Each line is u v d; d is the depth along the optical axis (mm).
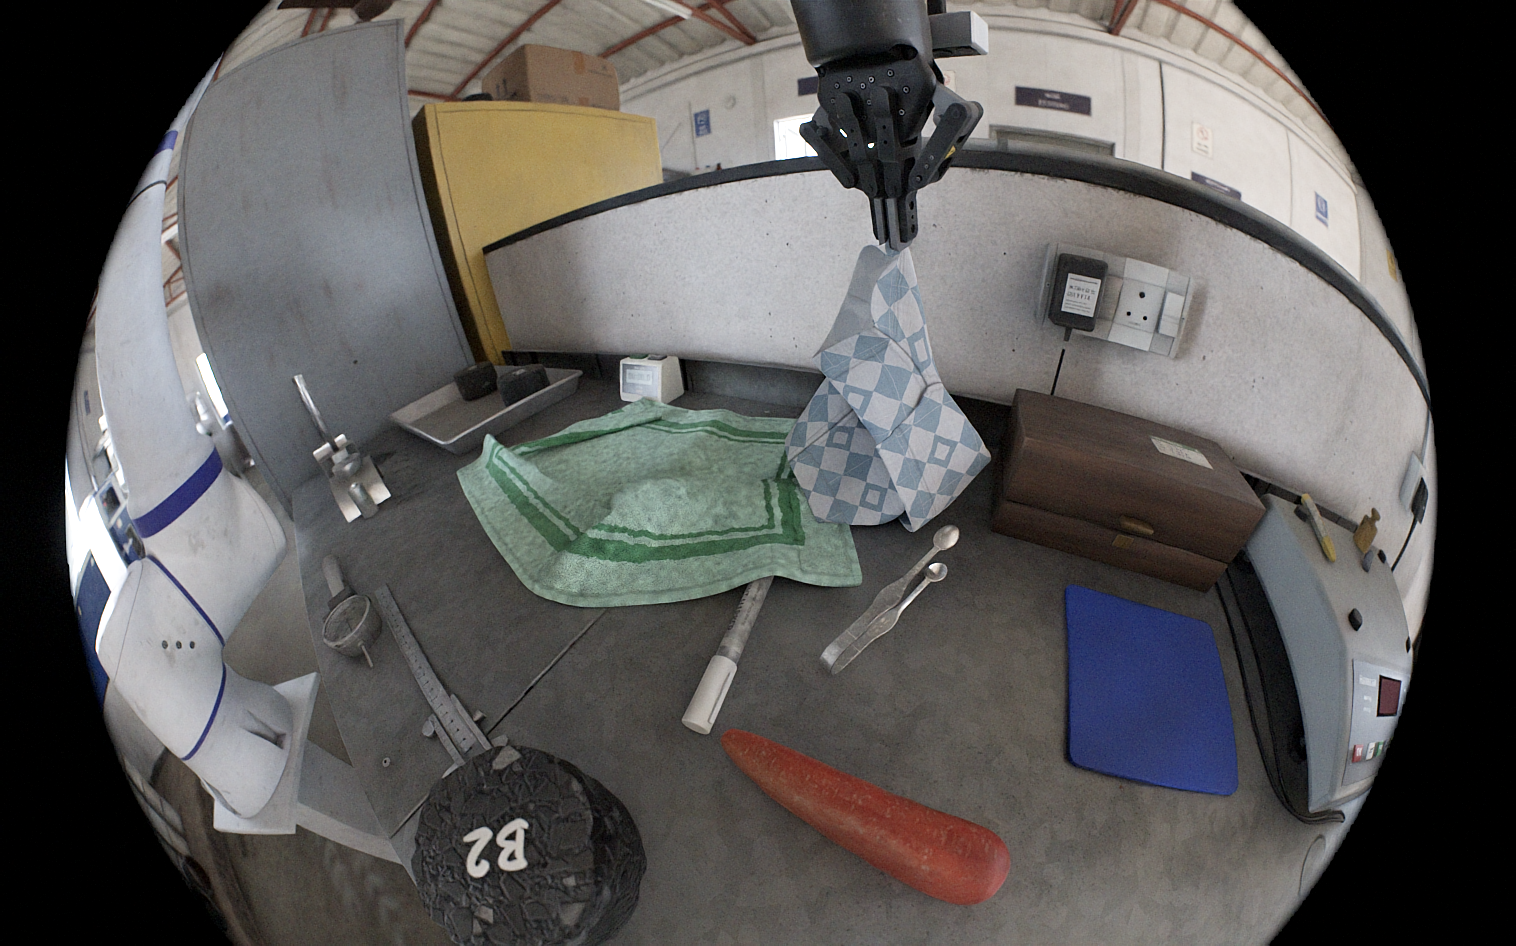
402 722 200
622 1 1651
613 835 125
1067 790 148
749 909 130
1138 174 227
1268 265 161
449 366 835
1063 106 1569
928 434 281
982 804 155
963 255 366
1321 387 160
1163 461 223
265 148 236
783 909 129
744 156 2984
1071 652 212
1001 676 214
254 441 450
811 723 208
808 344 531
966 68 1747
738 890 138
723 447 470
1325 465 183
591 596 292
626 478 432
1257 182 877
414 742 190
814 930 119
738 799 175
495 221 805
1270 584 167
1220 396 268
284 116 230
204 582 179
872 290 245
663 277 584
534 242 676
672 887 139
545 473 458
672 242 538
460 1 1111
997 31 1430
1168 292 235
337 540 380
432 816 111
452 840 105
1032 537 301
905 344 263
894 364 270
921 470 289
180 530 152
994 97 1796
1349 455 144
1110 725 166
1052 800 146
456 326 818
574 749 199
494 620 280
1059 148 262
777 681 232
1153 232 237
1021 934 96
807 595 286
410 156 545
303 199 382
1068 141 3147
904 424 276
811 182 398
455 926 75
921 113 151
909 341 262
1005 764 170
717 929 122
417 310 718
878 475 337
